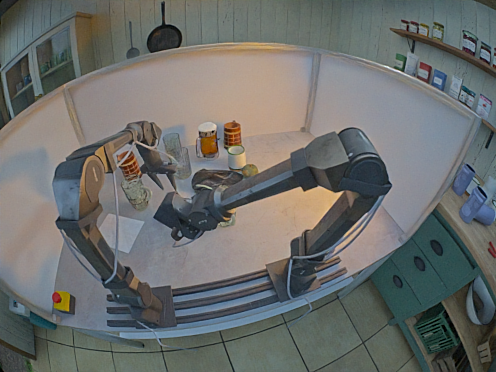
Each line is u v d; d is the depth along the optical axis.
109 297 0.421
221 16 1.121
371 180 0.225
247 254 0.605
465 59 0.468
